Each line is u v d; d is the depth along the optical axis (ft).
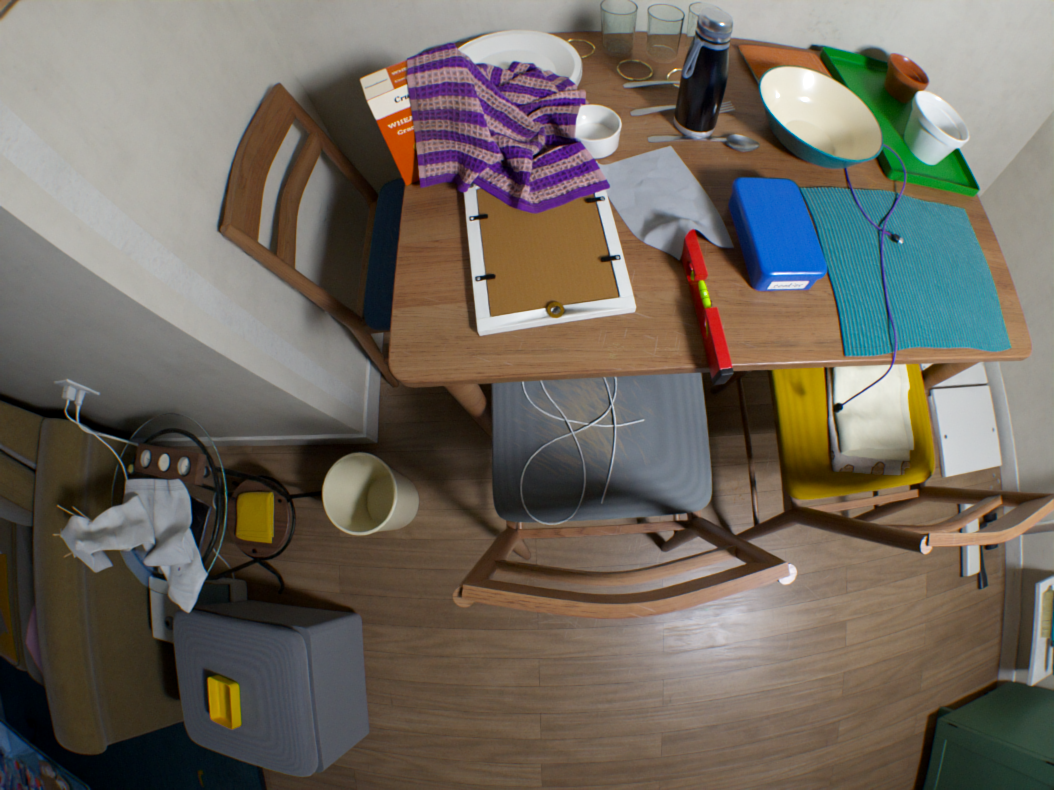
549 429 3.086
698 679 3.864
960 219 2.168
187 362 2.533
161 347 2.285
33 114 0.946
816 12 2.346
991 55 2.010
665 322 2.174
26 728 3.953
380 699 4.065
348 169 3.430
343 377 4.116
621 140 2.474
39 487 2.763
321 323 3.725
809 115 2.387
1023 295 3.389
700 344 2.132
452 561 4.374
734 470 4.338
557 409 3.113
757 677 3.795
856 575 3.921
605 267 2.224
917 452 2.781
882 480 2.781
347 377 4.199
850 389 2.878
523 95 2.427
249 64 2.390
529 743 3.847
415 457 4.659
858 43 2.500
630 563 4.222
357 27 2.682
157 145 1.752
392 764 3.865
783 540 4.114
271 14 2.396
